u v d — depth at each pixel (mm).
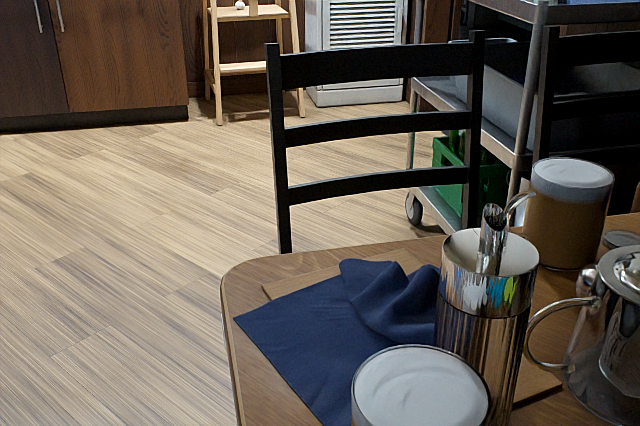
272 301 603
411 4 3362
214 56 3092
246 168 2735
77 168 2738
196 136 3087
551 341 556
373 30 3352
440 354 387
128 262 2051
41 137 3078
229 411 1468
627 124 1505
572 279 644
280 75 1087
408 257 676
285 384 509
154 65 3102
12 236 2206
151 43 3052
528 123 1403
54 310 1819
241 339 559
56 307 1832
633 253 484
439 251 694
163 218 2323
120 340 1698
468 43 1166
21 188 2557
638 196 1115
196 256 2084
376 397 356
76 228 2256
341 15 3282
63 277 1973
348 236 2202
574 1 1420
